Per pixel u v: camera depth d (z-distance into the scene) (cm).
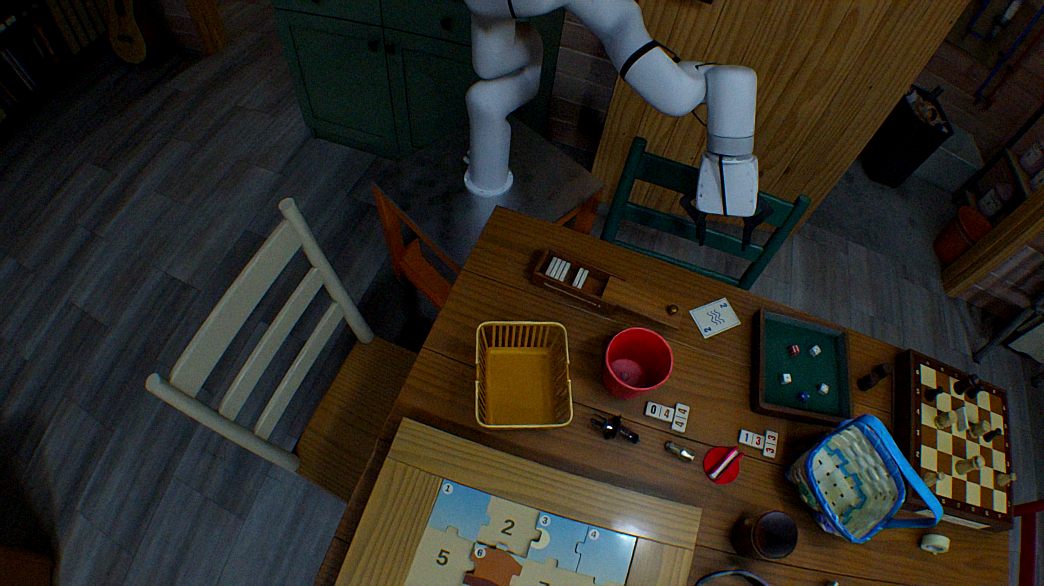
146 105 197.7
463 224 115.8
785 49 131.5
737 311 93.8
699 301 93.7
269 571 111.8
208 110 200.5
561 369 82.3
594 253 95.9
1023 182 192.5
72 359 127.9
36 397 116.9
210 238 164.6
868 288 201.2
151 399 129.1
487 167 114.0
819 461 79.3
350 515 64.2
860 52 127.3
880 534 72.8
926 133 205.8
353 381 103.9
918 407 81.0
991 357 192.7
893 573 68.9
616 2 66.9
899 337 189.5
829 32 123.8
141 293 147.2
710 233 103.6
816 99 145.3
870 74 133.1
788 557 69.5
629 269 95.2
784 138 161.5
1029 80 211.7
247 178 182.2
